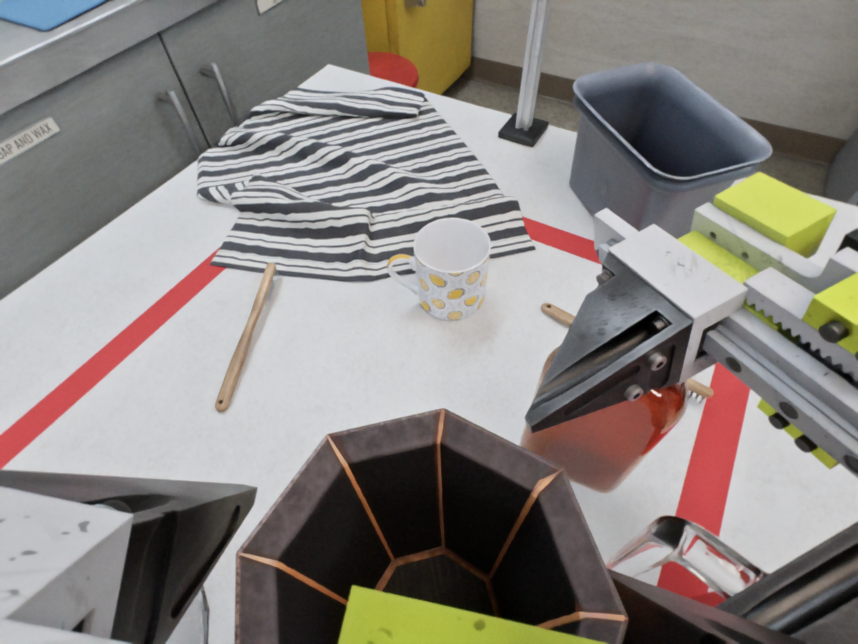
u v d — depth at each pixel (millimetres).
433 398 492
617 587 111
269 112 800
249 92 933
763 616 112
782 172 1798
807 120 1744
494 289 574
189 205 686
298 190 693
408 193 669
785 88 1709
